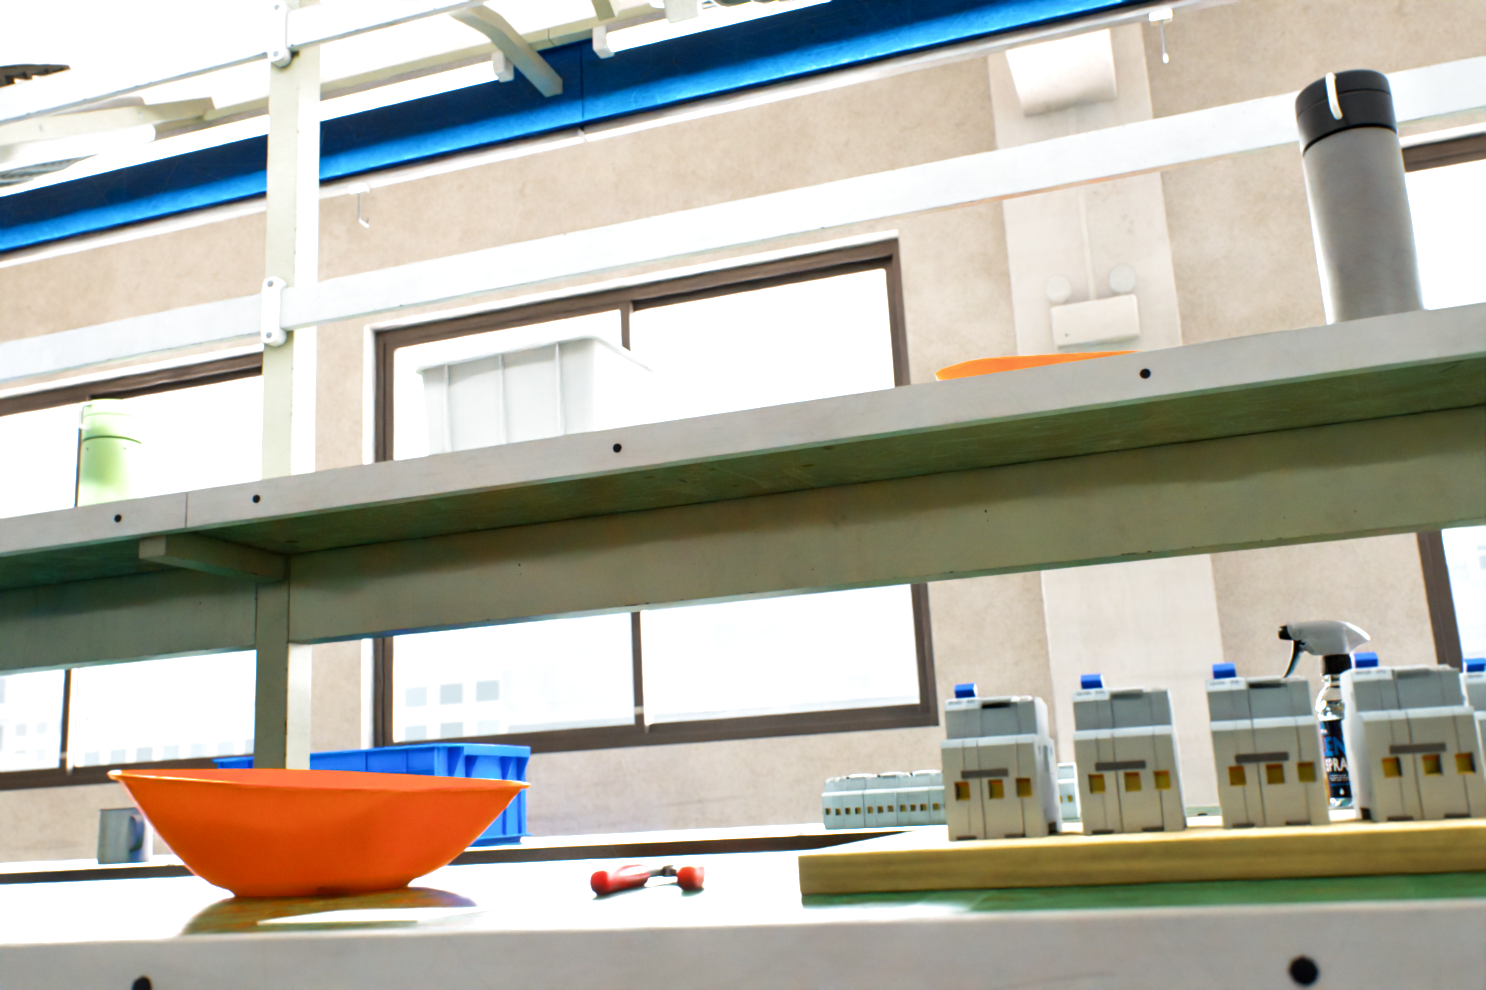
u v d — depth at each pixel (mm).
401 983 497
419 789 814
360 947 505
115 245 6075
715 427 1080
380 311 1426
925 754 4512
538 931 484
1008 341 4692
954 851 588
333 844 814
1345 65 4507
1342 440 1109
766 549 1249
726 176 5163
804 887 605
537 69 2179
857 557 1220
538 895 714
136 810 2162
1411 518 1082
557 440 1123
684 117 2175
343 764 1986
